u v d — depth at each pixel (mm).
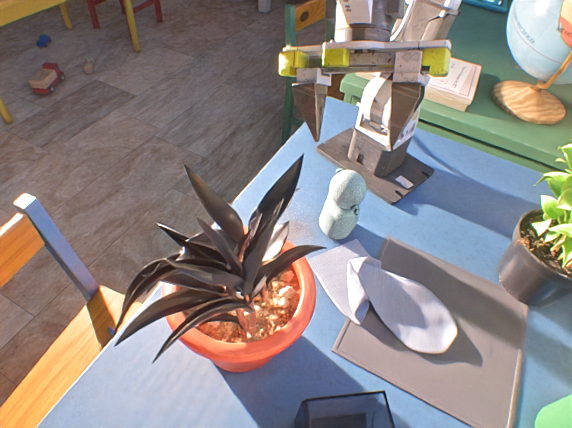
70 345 778
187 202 1523
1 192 1477
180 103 1973
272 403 405
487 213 624
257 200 599
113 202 1491
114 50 2295
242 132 1852
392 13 339
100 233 1387
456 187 660
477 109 839
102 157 1656
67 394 392
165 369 419
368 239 566
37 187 1510
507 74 971
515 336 478
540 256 459
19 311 1164
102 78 2076
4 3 1494
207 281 224
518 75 973
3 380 1028
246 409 399
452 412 411
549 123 823
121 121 1835
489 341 471
